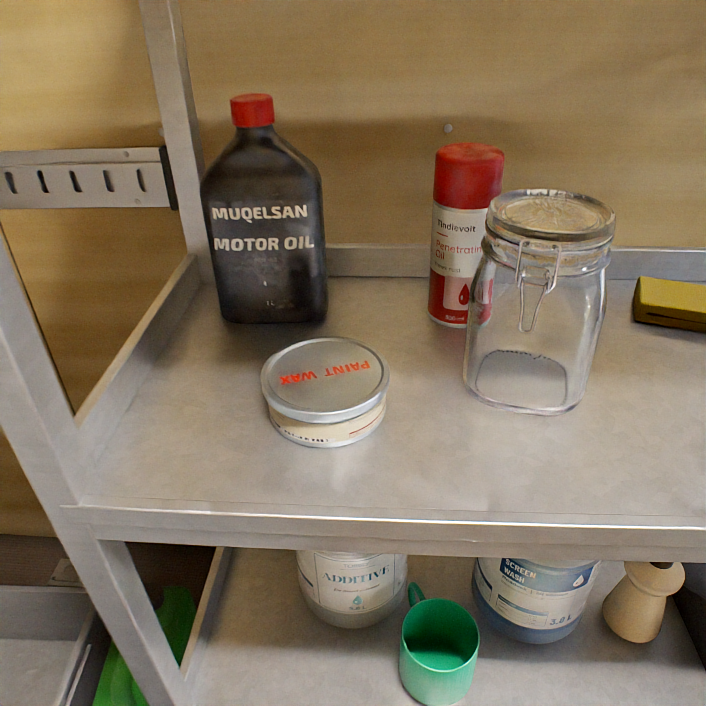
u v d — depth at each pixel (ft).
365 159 2.648
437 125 2.538
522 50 2.324
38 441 1.184
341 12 2.274
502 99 2.456
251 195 1.757
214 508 1.285
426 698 2.113
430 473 1.441
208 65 2.443
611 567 2.660
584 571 2.090
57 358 3.458
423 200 2.741
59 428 1.219
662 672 2.253
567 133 2.517
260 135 1.693
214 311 2.121
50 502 1.299
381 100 2.494
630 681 2.231
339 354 1.656
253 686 2.266
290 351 1.675
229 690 2.254
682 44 2.259
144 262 3.037
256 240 1.841
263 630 2.461
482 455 1.487
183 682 1.967
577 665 2.294
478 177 1.686
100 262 3.055
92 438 1.475
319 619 2.497
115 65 2.463
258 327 2.022
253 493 1.403
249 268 1.899
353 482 1.424
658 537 1.220
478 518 1.243
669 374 1.741
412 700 2.207
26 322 1.101
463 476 1.430
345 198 2.762
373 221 2.820
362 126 2.563
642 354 1.830
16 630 3.760
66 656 3.725
